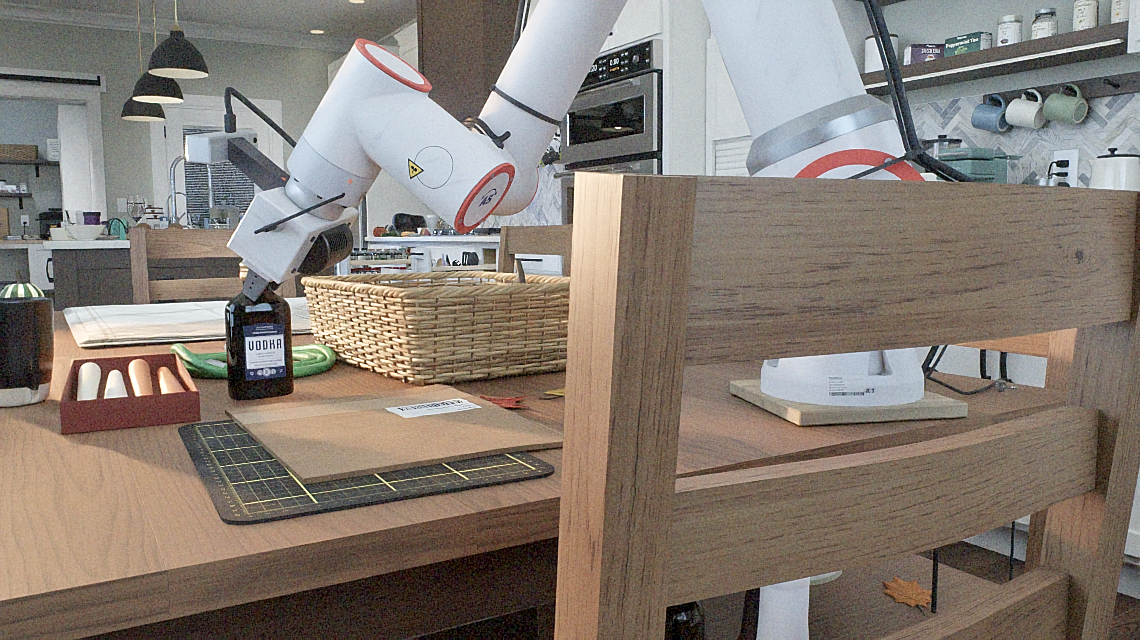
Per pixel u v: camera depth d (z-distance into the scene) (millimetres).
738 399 860
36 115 9138
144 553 453
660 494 349
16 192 9006
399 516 511
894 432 713
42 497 552
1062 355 1061
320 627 536
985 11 2987
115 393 780
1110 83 2583
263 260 813
